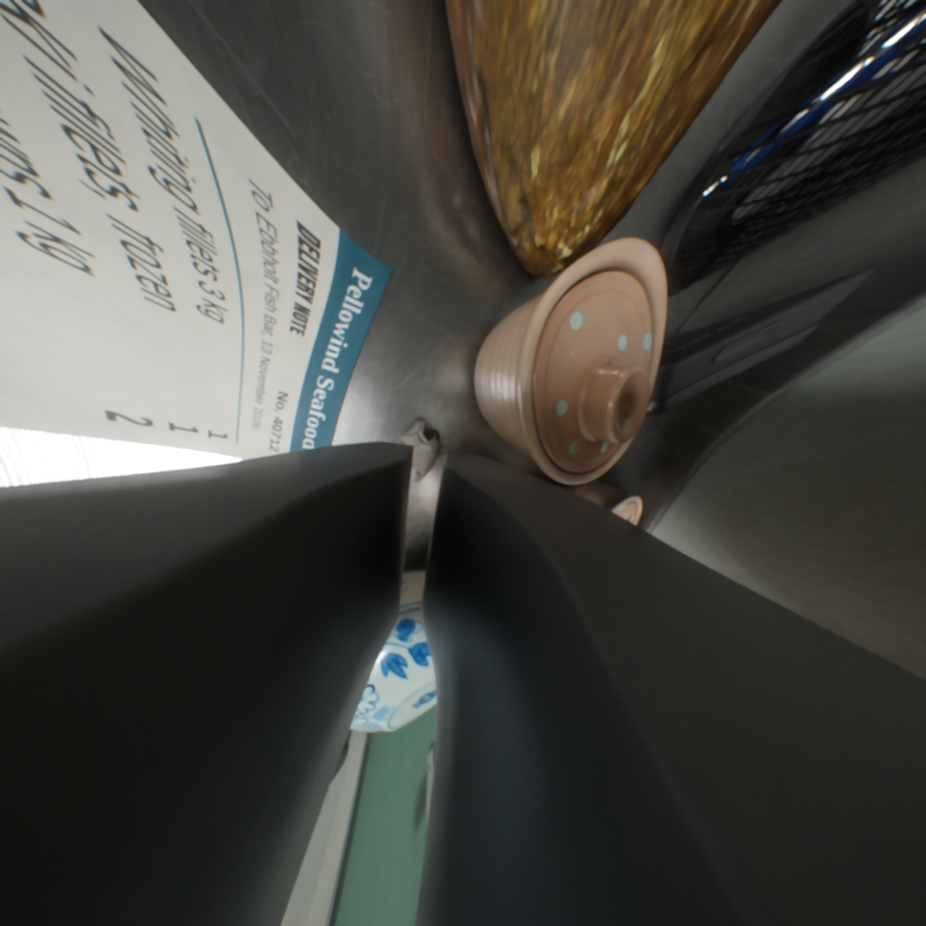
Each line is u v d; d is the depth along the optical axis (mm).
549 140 70
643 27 61
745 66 128
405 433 135
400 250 92
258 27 70
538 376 71
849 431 146
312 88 74
